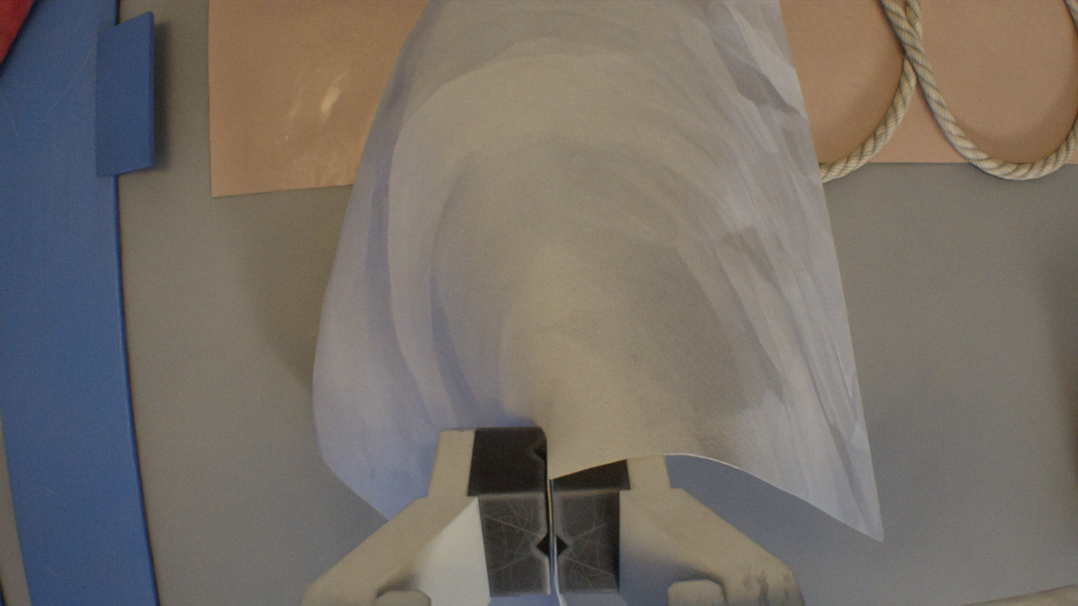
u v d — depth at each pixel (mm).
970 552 300
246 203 303
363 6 297
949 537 300
